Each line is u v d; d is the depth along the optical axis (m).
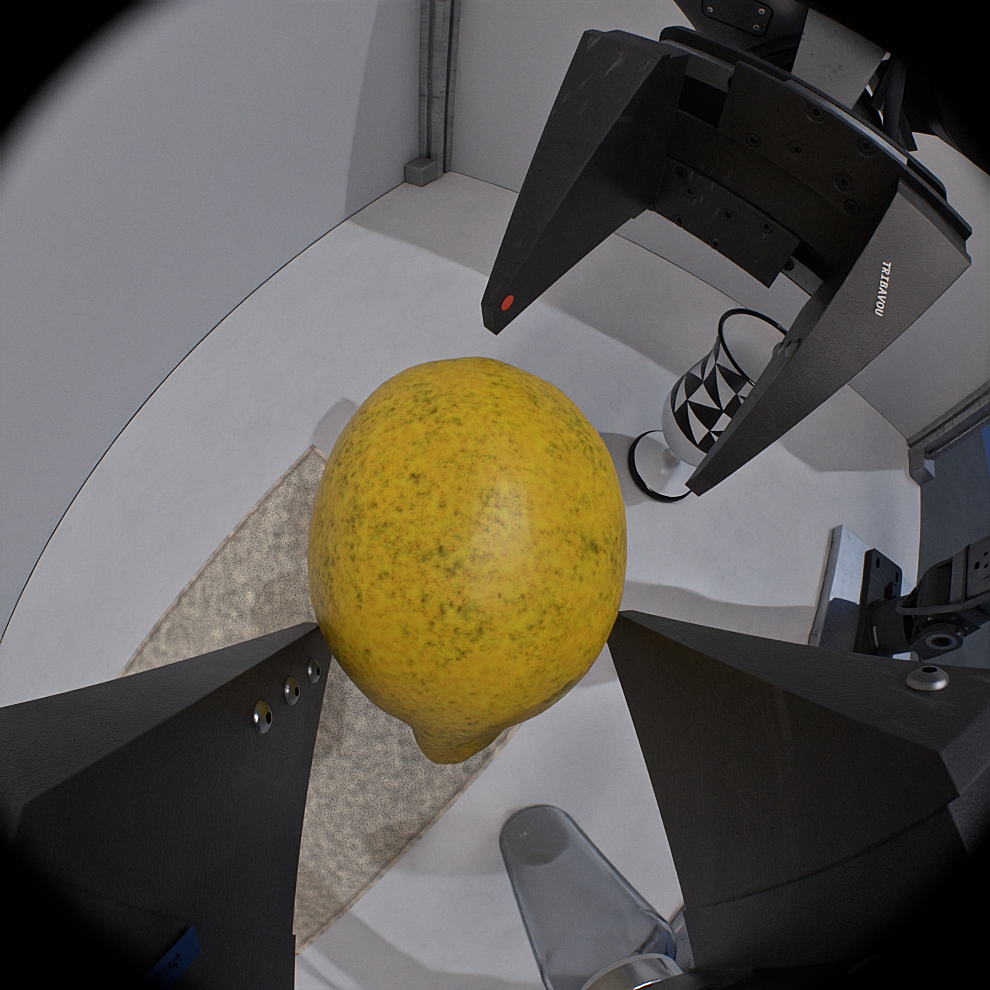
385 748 0.300
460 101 0.481
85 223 0.211
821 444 0.463
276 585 0.340
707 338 0.504
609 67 0.073
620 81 0.074
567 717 0.326
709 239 0.129
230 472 0.377
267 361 0.429
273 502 0.367
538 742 0.316
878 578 0.370
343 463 0.082
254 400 0.409
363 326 0.456
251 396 0.411
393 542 0.071
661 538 0.393
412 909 0.245
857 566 0.384
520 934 0.241
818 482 0.440
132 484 0.360
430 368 0.092
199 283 0.383
